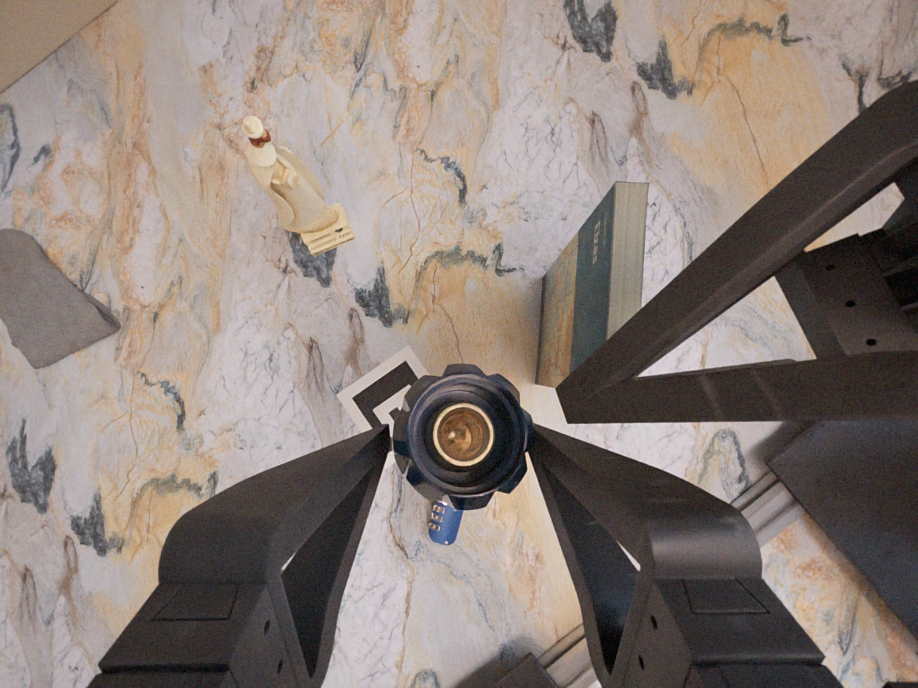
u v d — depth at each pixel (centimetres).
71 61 44.0
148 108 43.3
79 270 42.6
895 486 34.6
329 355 41.0
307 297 41.4
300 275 41.6
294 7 43.2
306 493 8.0
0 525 41.4
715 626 5.8
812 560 38.0
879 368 5.6
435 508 38.0
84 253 42.7
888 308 10.5
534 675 35.0
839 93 40.3
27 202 43.3
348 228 40.7
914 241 9.4
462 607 39.1
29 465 41.7
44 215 43.1
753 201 40.1
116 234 42.7
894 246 10.2
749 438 38.9
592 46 41.6
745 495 38.0
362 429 40.4
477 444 13.5
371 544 39.8
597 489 8.4
